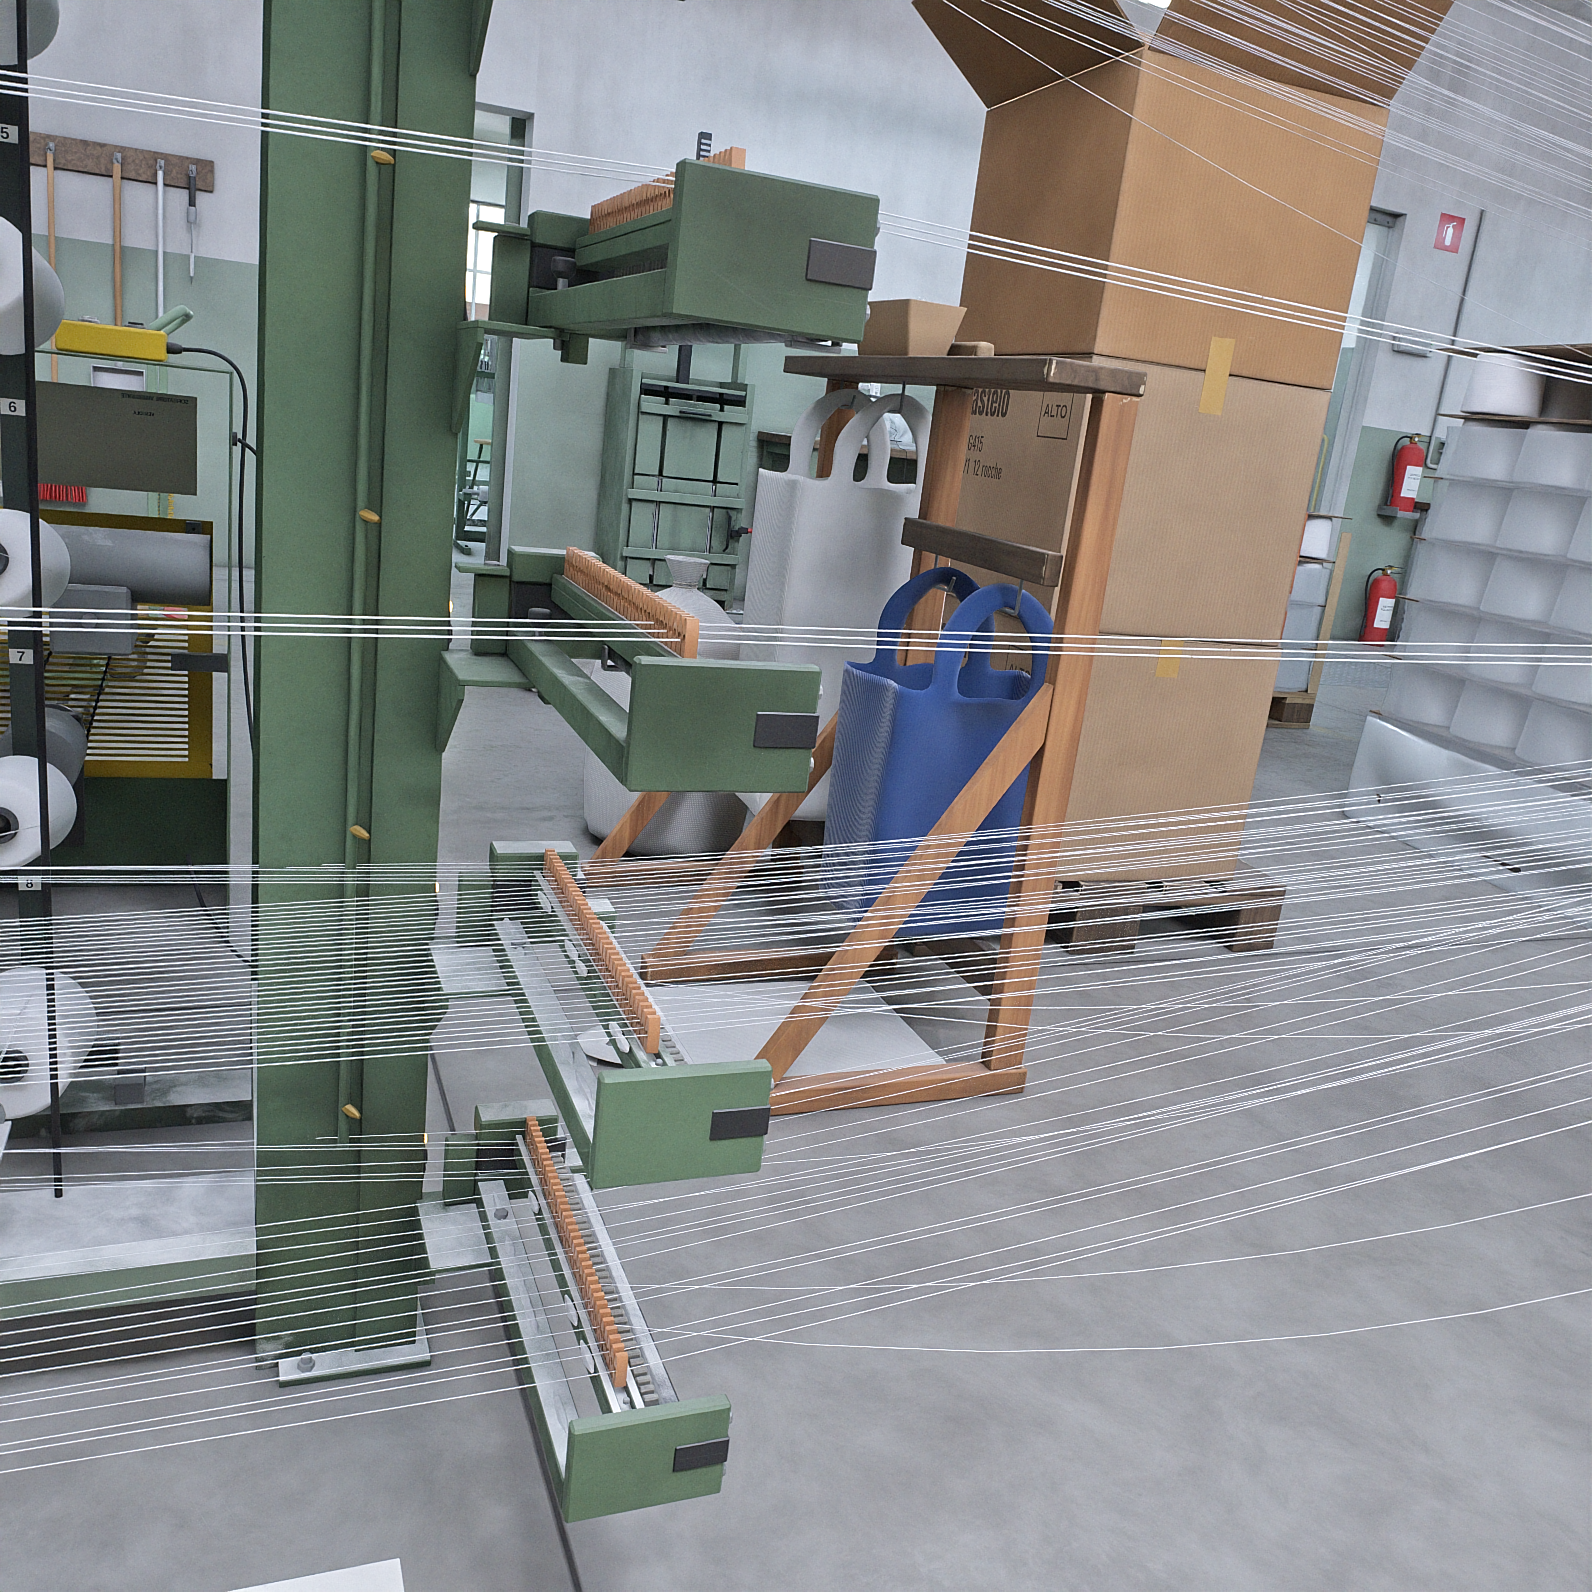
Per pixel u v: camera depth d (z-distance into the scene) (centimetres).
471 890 119.6
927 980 239.8
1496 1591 119.4
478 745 358.0
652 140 616.8
